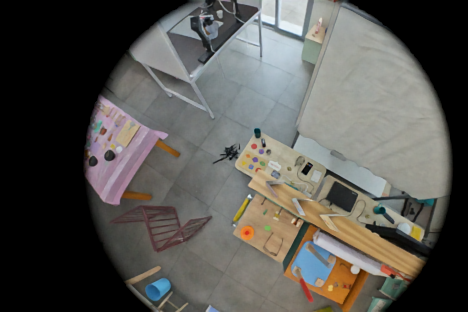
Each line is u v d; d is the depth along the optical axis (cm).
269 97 244.8
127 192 166.3
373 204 158.5
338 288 114.0
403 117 72.1
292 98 244.5
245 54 266.4
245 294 181.7
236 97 244.8
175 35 175.2
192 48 168.0
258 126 233.2
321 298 180.2
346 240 92.4
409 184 114.2
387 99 68.7
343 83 75.3
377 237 92.5
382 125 85.5
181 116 237.5
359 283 110.3
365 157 121.5
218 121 235.1
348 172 194.2
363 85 70.2
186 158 221.7
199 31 130.3
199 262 190.2
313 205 97.3
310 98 98.8
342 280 115.5
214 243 195.9
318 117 108.6
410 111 66.9
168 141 227.9
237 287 183.6
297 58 264.4
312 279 114.3
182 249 193.5
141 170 217.5
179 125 233.9
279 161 173.2
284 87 249.3
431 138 70.6
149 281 182.2
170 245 162.2
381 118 81.8
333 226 83.7
